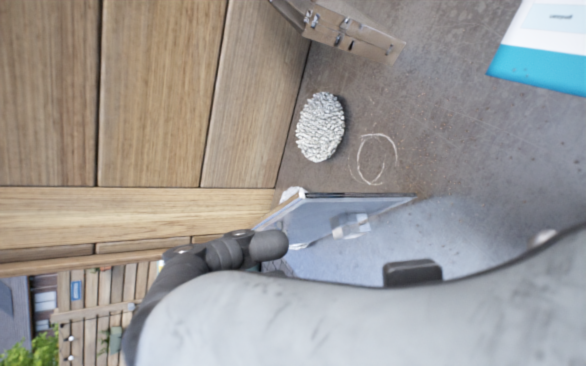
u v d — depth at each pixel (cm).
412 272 7.6
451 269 24.3
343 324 5.8
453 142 24.4
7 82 28.8
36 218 34.7
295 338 5.9
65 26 29.1
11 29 27.4
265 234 18.1
